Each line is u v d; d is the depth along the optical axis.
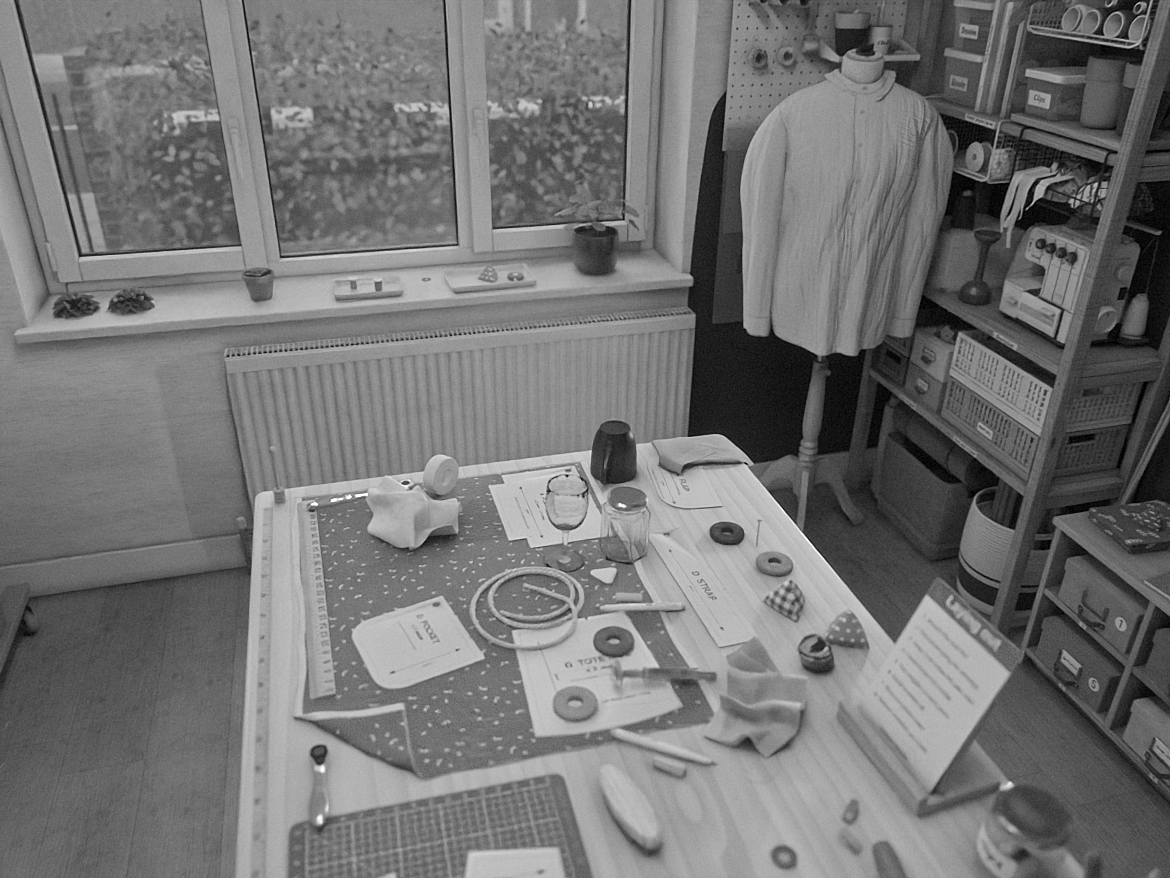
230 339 2.693
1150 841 2.164
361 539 1.588
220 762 2.334
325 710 1.247
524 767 1.168
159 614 2.822
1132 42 2.033
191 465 2.838
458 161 2.883
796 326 2.758
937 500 2.996
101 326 2.545
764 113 2.780
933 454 3.027
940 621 1.152
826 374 2.884
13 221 2.516
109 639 2.722
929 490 3.027
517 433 2.978
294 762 1.171
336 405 2.771
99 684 2.564
